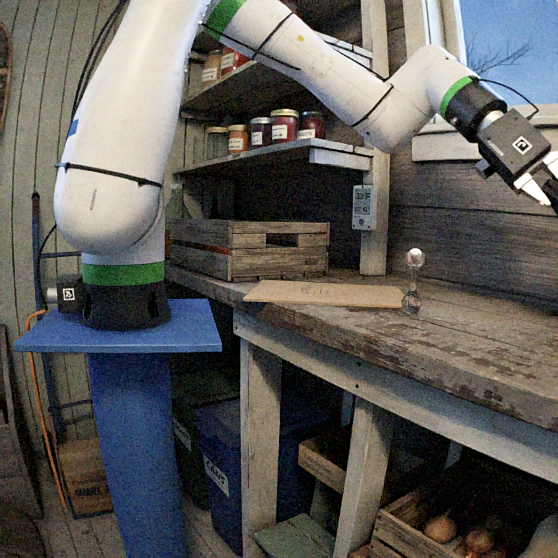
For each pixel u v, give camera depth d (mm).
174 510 690
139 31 375
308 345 680
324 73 618
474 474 726
